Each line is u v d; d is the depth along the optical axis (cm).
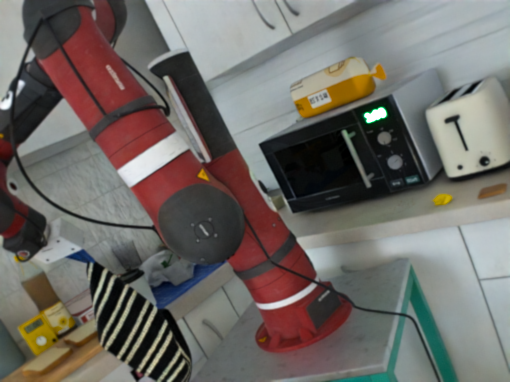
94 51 64.4
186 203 67.5
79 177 168.8
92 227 168.3
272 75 183.1
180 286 127.4
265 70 184.0
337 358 79.3
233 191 89.0
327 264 125.9
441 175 121.0
